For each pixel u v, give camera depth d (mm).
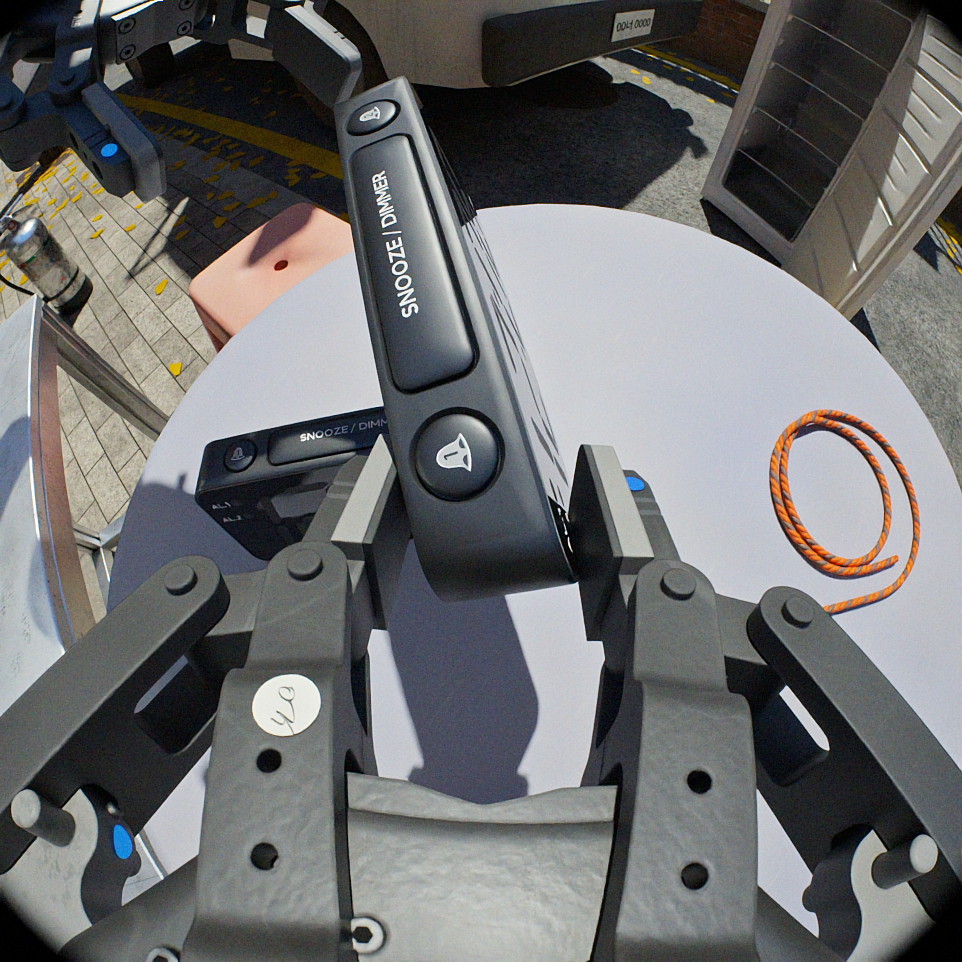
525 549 76
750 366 293
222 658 57
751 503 255
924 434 274
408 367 85
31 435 304
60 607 255
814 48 784
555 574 77
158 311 1209
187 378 1103
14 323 362
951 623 215
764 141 1155
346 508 73
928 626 217
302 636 50
